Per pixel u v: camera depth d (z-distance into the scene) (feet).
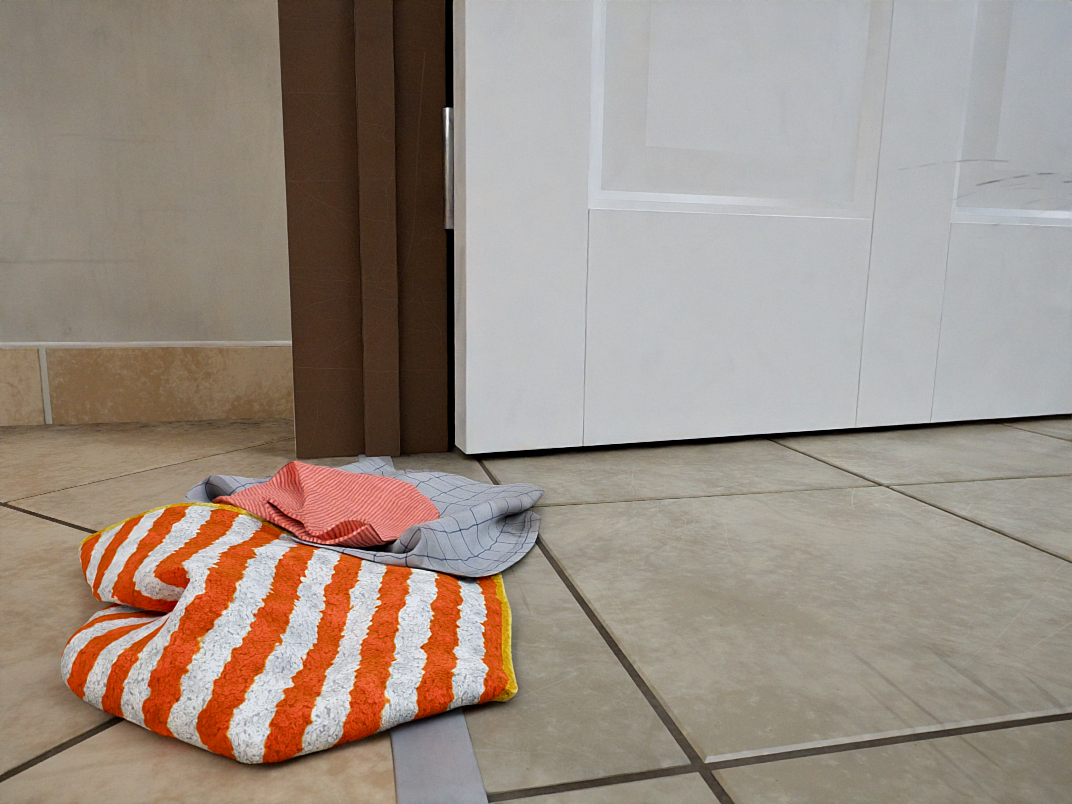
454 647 1.068
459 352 2.266
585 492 1.991
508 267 2.202
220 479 1.670
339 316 2.247
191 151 2.707
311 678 0.967
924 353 2.760
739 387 2.527
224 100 2.705
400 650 1.038
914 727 0.992
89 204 2.662
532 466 2.241
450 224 2.257
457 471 2.170
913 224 2.652
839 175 2.559
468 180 2.124
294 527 1.390
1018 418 3.087
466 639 1.103
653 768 0.904
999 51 2.683
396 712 0.933
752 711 1.020
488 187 2.146
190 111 2.687
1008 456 2.448
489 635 1.144
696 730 0.977
